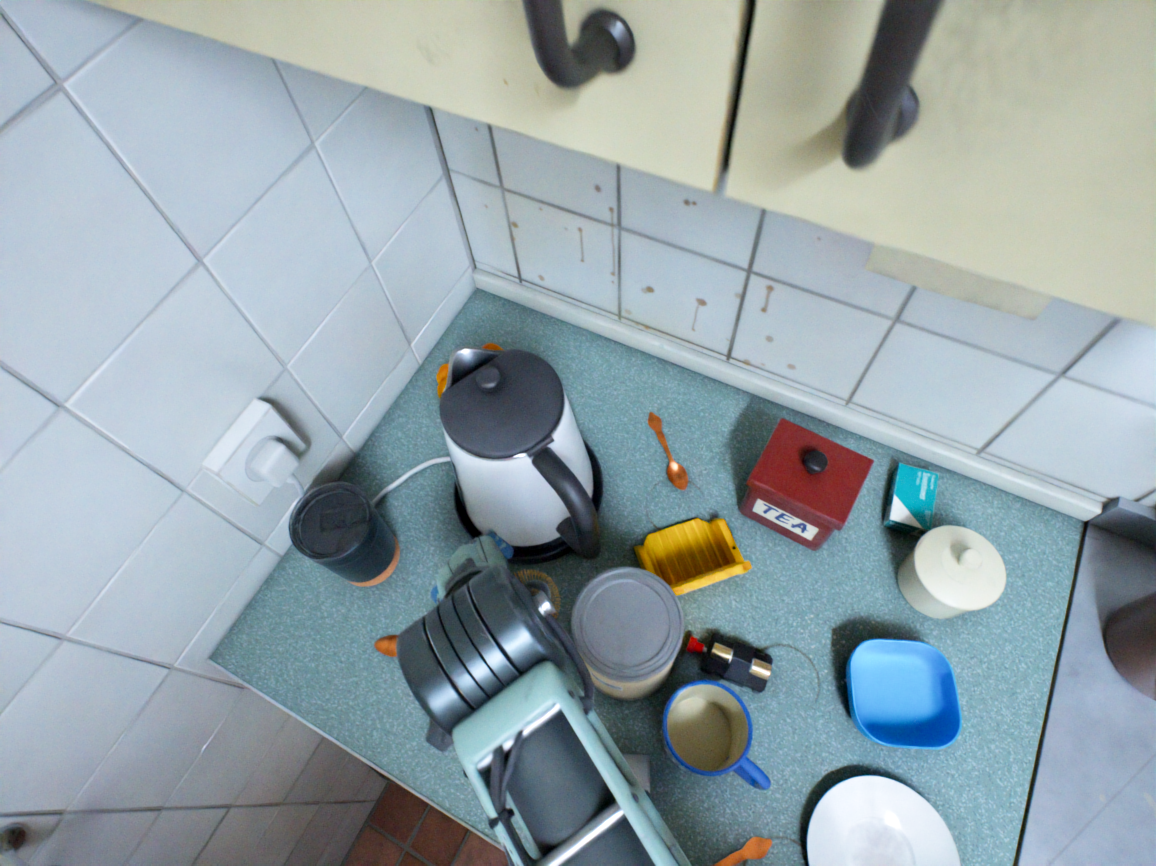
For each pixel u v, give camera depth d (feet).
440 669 1.219
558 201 2.462
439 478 2.714
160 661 2.247
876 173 0.714
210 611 2.374
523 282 3.014
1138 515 2.298
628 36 0.713
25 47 1.265
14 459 1.551
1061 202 0.648
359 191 2.220
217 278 1.858
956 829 2.053
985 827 2.050
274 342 2.142
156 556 2.050
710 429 2.732
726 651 2.229
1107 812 2.046
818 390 2.637
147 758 2.380
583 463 2.327
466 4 0.785
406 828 4.723
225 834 3.077
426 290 2.810
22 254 1.397
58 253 1.459
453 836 4.682
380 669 2.386
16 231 1.371
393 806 4.792
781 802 2.117
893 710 2.199
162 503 1.989
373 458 2.776
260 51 1.032
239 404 2.112
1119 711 2.168
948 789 2.102
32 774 1.950
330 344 2.392
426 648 1.241
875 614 2.357
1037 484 2.430
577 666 1.294
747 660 2.221
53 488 1.662
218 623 2.440
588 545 2.123
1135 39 0.521
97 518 1.809
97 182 1.474
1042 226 0.676
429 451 2.773
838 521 2.180
